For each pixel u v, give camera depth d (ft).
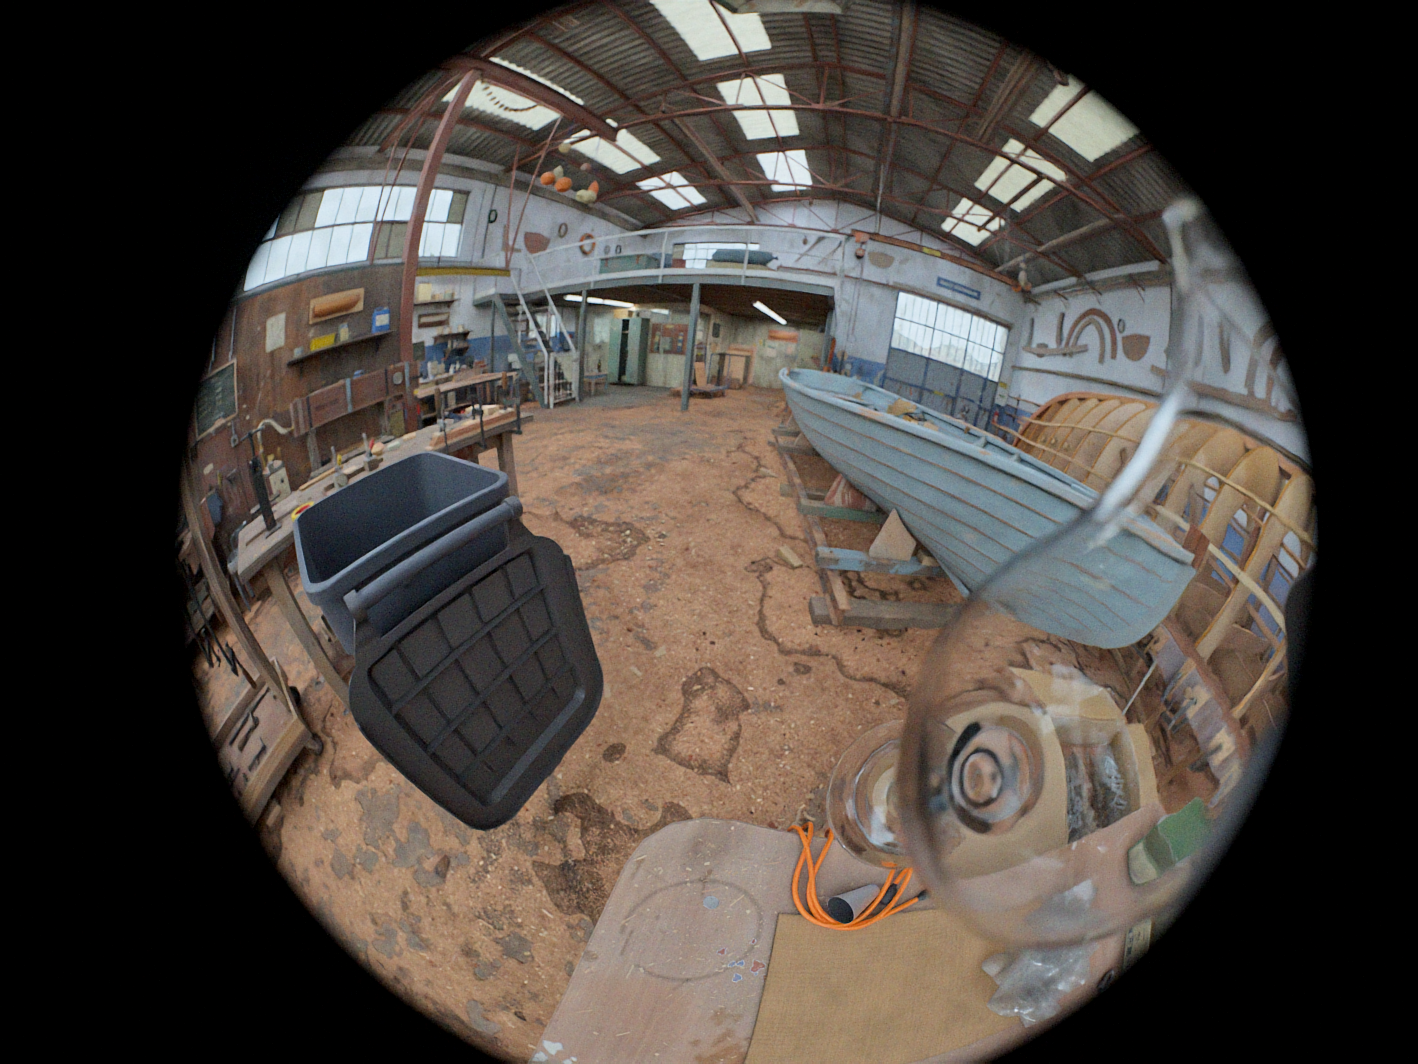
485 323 16.937
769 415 20.530
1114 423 6.079
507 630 2.215
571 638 2.876
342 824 1.042
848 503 7.531
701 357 30.634
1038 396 22.899
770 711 4.115
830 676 4.698
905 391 32.099
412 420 8.072
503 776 2.157
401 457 3.087
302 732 1.251
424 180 3.236
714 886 0.754
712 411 19.544
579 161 13.053
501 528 2.249
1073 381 17.417
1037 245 13.380
